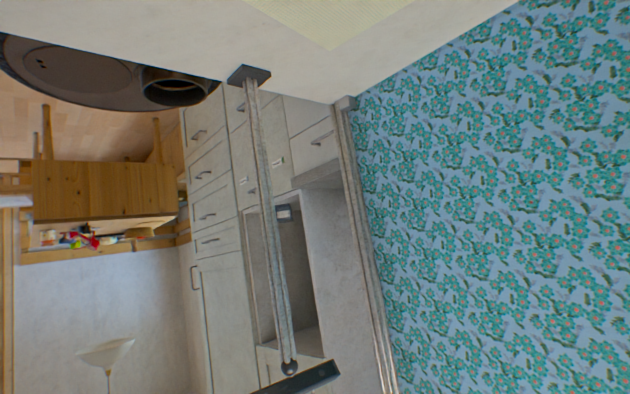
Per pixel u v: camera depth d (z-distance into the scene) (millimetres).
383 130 734
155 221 2417
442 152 635
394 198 715
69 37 454
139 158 3284
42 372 2939
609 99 459
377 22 531
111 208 2092
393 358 717
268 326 1539
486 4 532
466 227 604
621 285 453
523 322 538
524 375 538
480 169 584
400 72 701
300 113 1203
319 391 1180
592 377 477
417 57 661
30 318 2966
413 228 683
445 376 636
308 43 557
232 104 1625
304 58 600
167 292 3718
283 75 645
